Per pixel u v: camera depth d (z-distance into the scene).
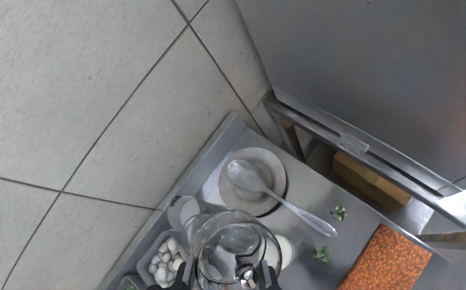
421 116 0.297
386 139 0.414
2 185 0.281
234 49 0.467
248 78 0.549
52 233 0.377
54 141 0.307
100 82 0.314
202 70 0.437
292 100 0.548
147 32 0.325
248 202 0.544
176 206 0.521
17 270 0.356
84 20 0.260
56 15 0.236
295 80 0.453
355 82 0.335
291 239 0.501
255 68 0.548
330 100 0.430
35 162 0.301
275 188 0.525
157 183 0.512
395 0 0.190
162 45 0.352
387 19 0.212
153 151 0.454
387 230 0.441
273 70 0.477
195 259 0.242
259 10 0.334
